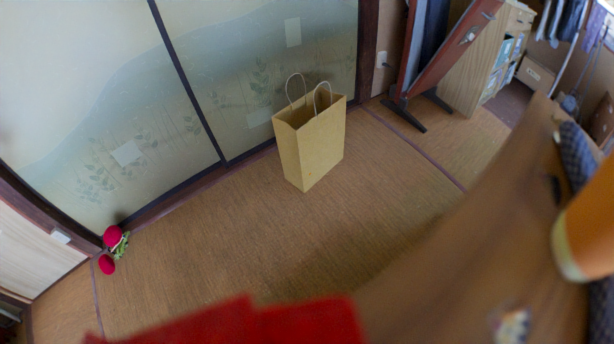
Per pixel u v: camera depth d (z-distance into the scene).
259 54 0.756
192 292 0.761
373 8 0.792
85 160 0.641
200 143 0.936
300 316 0.081
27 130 0.403
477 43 0.779
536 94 0.160
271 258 0.810
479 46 0.779
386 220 0.835
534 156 0.112
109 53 0.474
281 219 0.896
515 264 0.078
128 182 0.835
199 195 1.015
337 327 0.075
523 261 0.077
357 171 0.981
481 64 0.833
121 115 0.640
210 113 0.827
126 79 0.569
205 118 0.830
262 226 0.889
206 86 0.738
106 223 0.883
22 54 0.255
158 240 0.903
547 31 0.754
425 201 0.855
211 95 0.775
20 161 0.429
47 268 0.712
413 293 0.084
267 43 0.738
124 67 0.538
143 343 0.075
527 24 0.718
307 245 0.823
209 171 1.075
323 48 0.875
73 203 0.700
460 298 0.078
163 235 0.915
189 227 0.925
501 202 0.099
